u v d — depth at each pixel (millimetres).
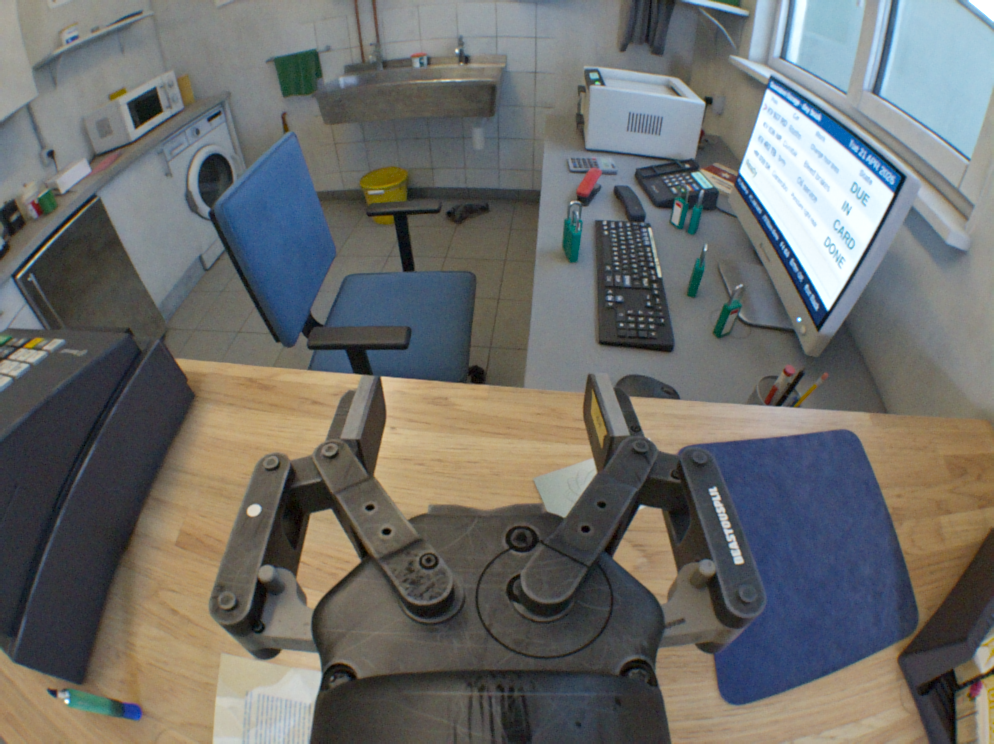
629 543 350
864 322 769
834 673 246
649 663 81
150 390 378
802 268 672
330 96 1825
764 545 333
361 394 158
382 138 2412
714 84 1581
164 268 1896
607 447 143
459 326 1252
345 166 2570
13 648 163
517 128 2296
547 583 90
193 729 232
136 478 355
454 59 2006
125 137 1560
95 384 310
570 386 743
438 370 1144
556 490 384
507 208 2571
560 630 89
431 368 1148
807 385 727
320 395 460
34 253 1088
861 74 679
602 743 51
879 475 365
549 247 1006
